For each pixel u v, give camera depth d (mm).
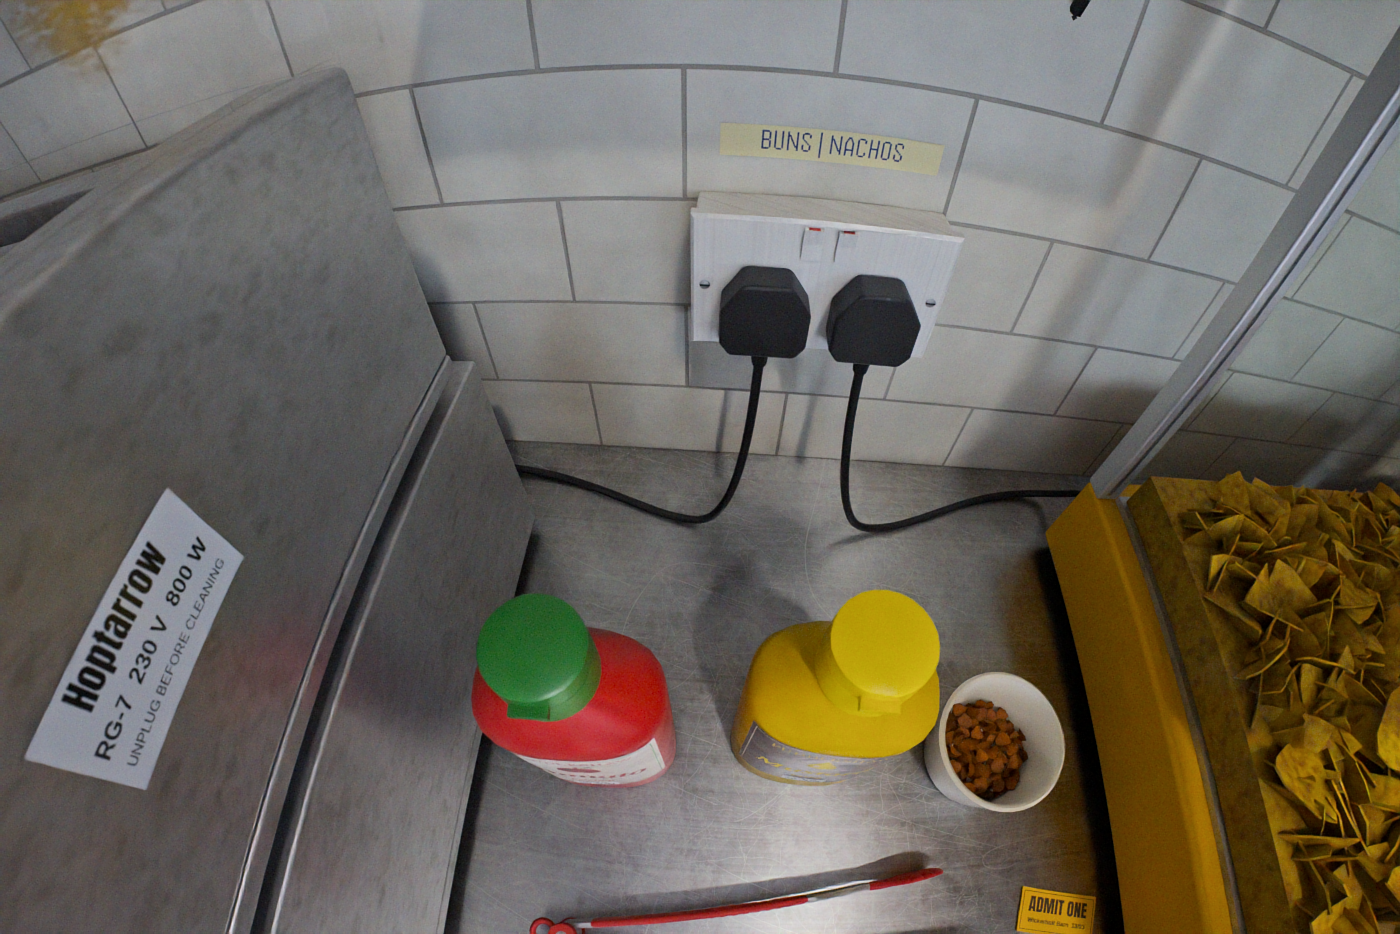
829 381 397
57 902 62
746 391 411
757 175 279
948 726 315
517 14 213
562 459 465
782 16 211
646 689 212
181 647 108
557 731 192
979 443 436
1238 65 180
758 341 301
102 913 71
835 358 306
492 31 219
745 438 363
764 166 274
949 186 270
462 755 284
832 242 271
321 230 155
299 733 153
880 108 242
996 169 257
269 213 130
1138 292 301
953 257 269
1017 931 245
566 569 401
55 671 73
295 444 156
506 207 300
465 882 267
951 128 244
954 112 237
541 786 307
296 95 130
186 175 98
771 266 287
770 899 268
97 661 83
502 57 230
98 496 86
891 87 232
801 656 209
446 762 263
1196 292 292
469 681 297
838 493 445
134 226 87
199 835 104
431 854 237
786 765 251
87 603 82
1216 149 217
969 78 222
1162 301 303
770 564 406
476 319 370
